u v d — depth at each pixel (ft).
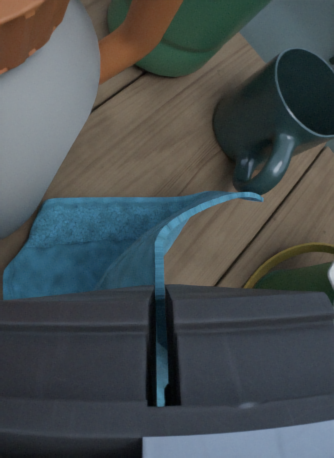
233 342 0.183
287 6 1.865
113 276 0.666
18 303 0.198
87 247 1.003
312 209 1.360
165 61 1.072
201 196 1.106
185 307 0.196
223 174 1.226
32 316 0.190
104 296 0.245
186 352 0.179
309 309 0.191
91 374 0.168
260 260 1.229
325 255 1.351
